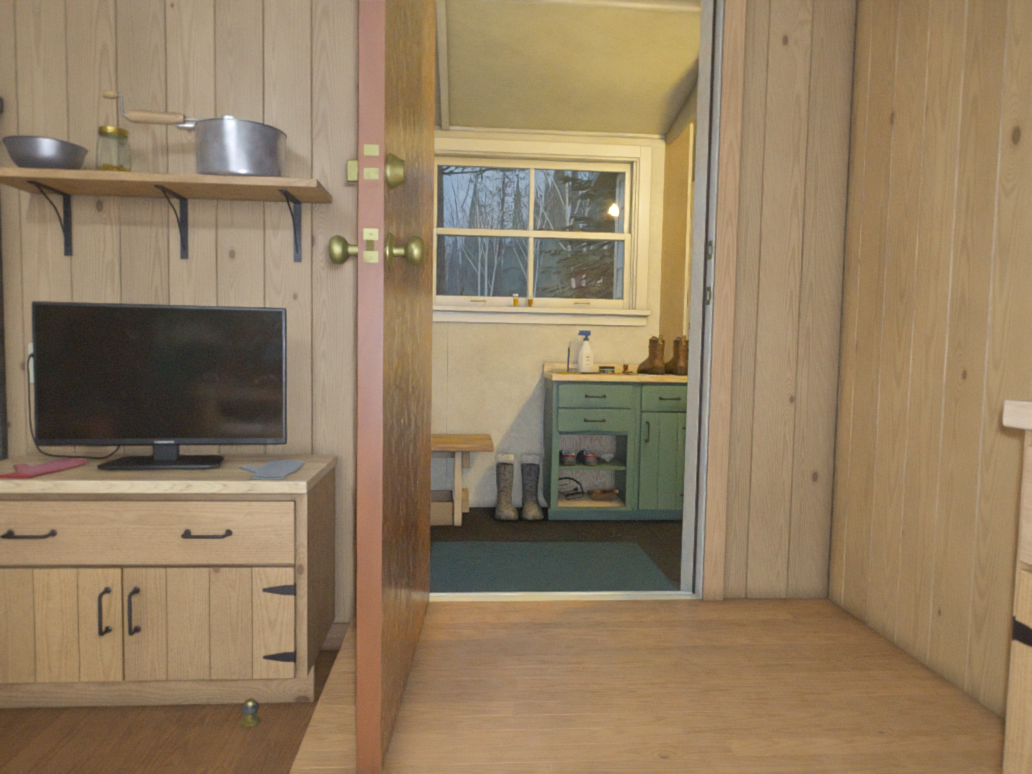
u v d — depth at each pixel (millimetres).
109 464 1813
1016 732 923
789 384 2216
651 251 4085
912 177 1873
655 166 4054
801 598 2259
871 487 2040
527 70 3418
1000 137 1569
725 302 2167
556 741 1415
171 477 1724
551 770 1318
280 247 2071
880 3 2028
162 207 2039
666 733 1452
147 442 1870
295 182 1849
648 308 4107
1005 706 1531
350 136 2065
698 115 2280
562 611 2111
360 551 1246
